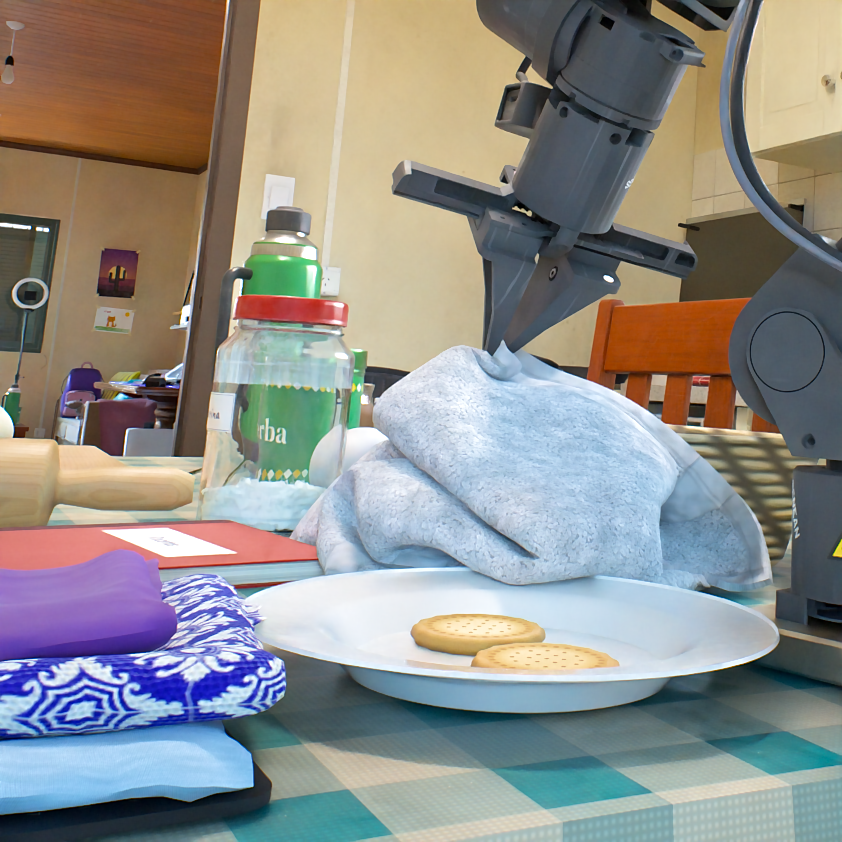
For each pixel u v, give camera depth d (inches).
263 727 12.98
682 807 11.30
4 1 234.24
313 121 116.33
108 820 9.76
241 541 23.93
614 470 21.01
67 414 358.10
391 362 117.68
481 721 13.60
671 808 11.23
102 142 373.15
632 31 20.78
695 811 11.36
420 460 20.78
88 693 10.23
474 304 123.32
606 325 59.87
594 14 21.23
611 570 19.28
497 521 19.05
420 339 119.62
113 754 9.97
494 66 128.04
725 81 17.39
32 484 25.89
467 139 125.21
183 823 10.18
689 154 140.97
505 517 18.96
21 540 22.79
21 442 26.56
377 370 96.87
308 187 115.25
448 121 124.26
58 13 239.77
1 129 362.11
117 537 23.72
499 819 10.59
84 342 386.23
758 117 111.33
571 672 13.25
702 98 141.40
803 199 119.48
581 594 18.58
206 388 107.78
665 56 20.84
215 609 13.44
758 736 13.66
